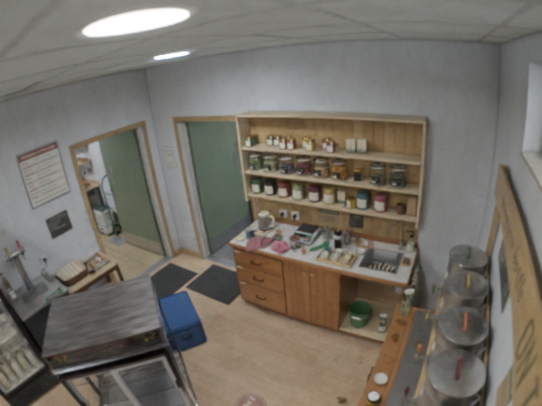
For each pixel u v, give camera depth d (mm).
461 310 1377
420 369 1770
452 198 2587
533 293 700
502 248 1505
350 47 2545
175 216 4681
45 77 1479
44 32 506
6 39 436
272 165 3241
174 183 4396
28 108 2608
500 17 765
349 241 3137
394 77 2463
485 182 2377
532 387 493
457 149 2414
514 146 1508
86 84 3171
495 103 2106
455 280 1589
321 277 2926
